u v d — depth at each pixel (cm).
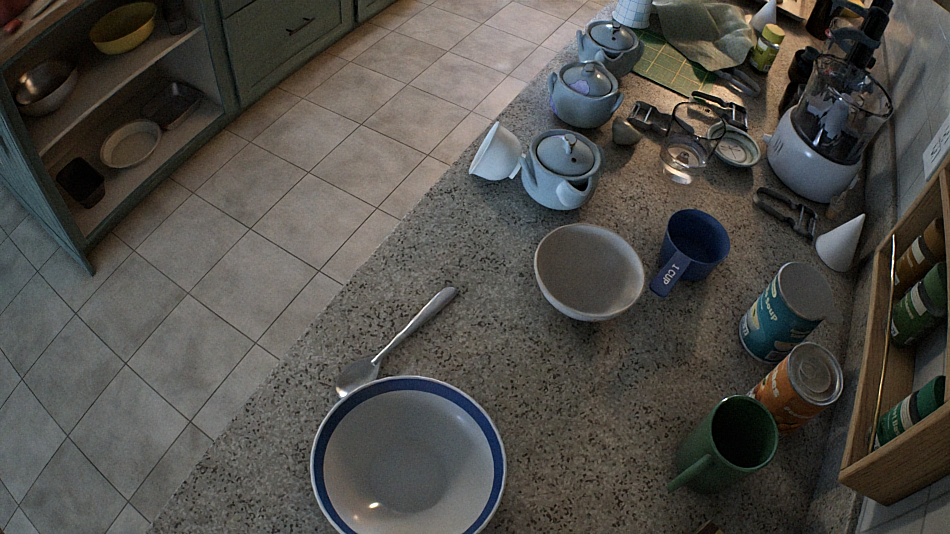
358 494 54.2
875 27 79.6
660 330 70.0
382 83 233.5
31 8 108.0
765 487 59.1
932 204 51.3
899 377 50.0
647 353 68.0
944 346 46.1
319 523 53.4
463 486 55.7
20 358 147.5
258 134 211.2
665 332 69.9
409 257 72.6
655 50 105.4
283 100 223.4
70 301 162.1
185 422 146.2
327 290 175.3
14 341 150.3
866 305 70.0
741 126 94.1
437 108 226.9
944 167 47.6
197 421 147.0
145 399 148.1
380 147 211.7
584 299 70.7
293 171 201.6
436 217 76.6
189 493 53.0
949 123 60.7
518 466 59.0
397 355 65.0
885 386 49.3
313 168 203.2
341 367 63.4
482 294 70.6
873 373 50.1
